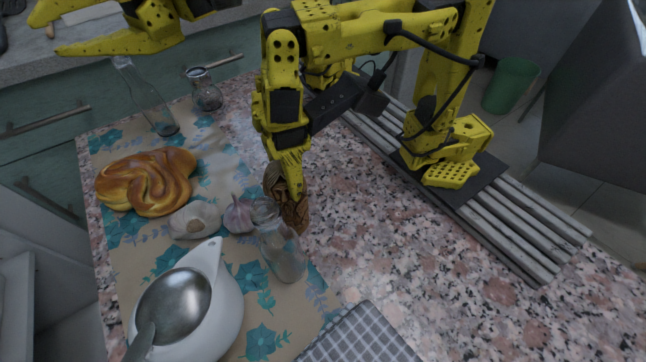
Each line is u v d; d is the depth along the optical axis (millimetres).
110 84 586
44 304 809
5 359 523
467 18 207
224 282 269
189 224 351
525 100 1735
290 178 268
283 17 192
